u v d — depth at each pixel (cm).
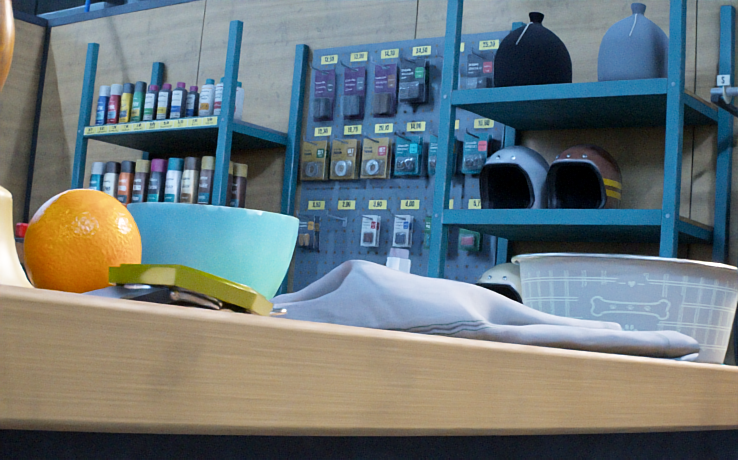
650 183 384.6
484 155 416.8
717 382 74.1
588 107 367.8
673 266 93.1
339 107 463.1
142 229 125.7
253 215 124.5
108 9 555.5
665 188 335.5
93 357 36.3
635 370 64.7
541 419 56.9
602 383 61.7
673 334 82.4
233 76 444.3
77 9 868.6
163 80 526.6
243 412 41.4
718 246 363.9
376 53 455.5
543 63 377.8
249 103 493.7
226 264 124.1
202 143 485.2
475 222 372.4
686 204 376.2
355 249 450.7
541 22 391.4
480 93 376.5
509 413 54.6
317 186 465.0
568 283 95.7
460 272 422.3
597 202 367.4
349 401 45.8
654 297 93.2
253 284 126.4
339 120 462.4
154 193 465.6
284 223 127.5
